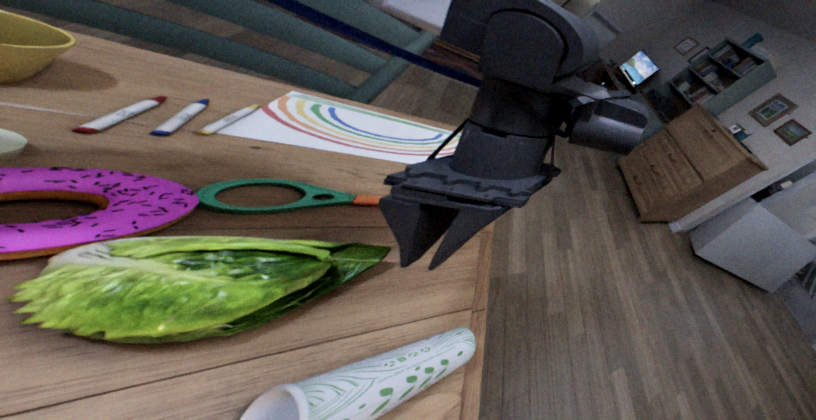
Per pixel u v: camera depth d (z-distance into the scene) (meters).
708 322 1.528
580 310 1.039
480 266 0.388
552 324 0.928
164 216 0.211
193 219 0.233
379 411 0.202
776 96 2.176
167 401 0.173
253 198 0.267
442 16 0.125
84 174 0.199
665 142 1.982
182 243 0.195
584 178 1.758
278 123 0.328
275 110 0.337
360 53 0.515
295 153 0.318
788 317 2.349
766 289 2.279
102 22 0.376
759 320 1.953
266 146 0.305
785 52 2.392
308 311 0.239
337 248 0.261
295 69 0.494
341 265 0.261
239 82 0.333
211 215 0.241
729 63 2.363
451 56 1.744
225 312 0.182
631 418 0.878
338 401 0.185
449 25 0.128
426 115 1.236
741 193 1.930
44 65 0.223
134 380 0.171
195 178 0.251
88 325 0.155
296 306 0.227
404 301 0.287
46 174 0.189
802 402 1.575
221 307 0.180
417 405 0.242
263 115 0.324
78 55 0.258
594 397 0.849
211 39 0.429
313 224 0.283
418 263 0.321
